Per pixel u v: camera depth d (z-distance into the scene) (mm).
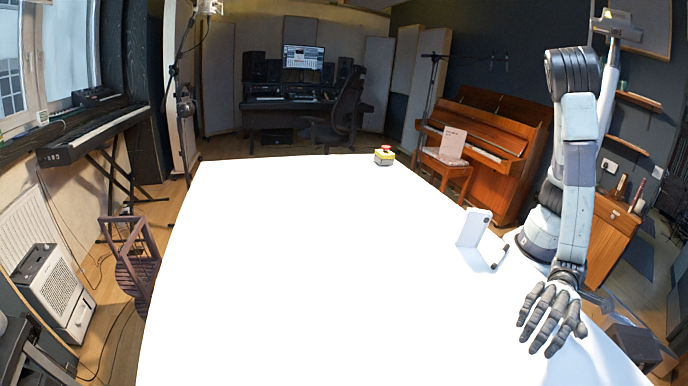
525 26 1731
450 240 582
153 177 2148
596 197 1130
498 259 493
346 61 3464
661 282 1057
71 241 986
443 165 2112
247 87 3164
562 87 269
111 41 1339
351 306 388
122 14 1299
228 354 276
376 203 724
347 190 783
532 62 1786
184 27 1894
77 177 1113
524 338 198
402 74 3830
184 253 441
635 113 906
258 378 253
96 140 968
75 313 644
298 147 3675
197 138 3767
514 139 1794
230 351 281
